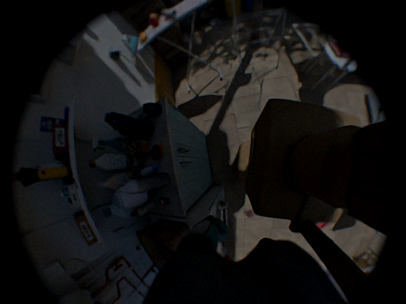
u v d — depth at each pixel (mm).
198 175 784
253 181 304
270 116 174
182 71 1056
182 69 1045
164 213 560
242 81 834
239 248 1362
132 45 333
